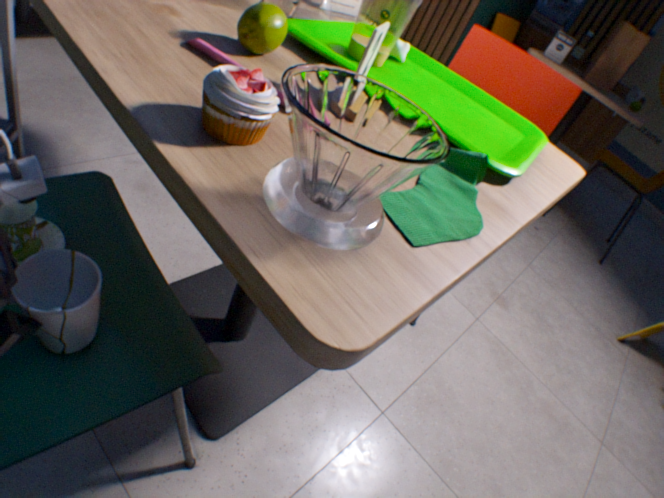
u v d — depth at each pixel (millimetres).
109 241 571
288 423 935
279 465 858
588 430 1250
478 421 1129
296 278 254
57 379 412
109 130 1452
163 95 351
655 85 2942
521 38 2701
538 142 612
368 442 970
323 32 643
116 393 424
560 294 1786
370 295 267
